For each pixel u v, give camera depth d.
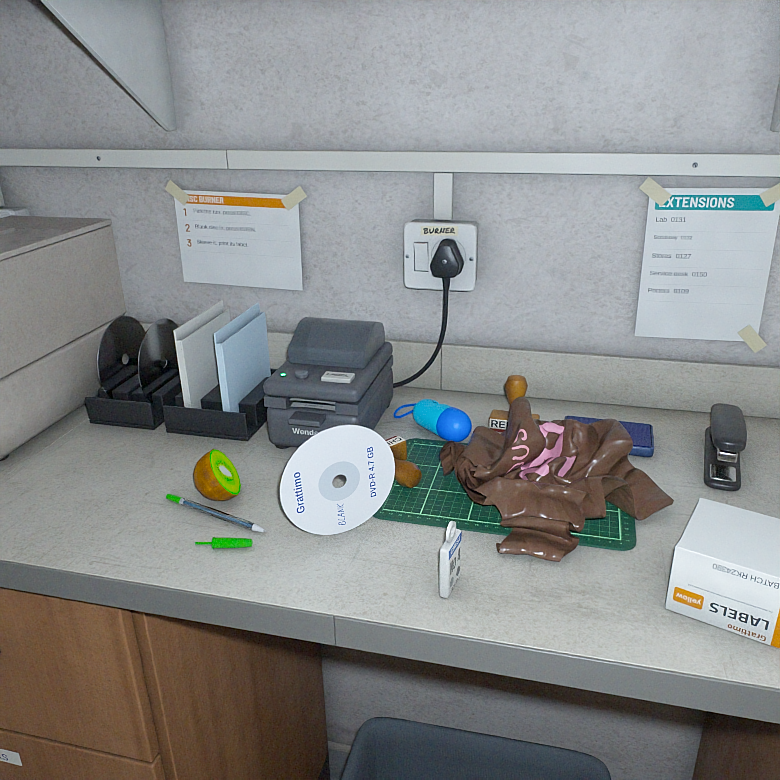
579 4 0.830
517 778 1.096
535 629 0.600
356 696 1.367
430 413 0.906
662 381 0.963
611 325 0.967
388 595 0.642
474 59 0.880
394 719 1.125
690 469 0.832
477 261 0.976
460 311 1.012
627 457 0.796
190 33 0.952
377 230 0.995
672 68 0.832
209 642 0.885
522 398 0.802
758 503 0.765
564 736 1.278
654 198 0.883
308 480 0.690
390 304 1.034
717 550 0.586
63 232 0.942
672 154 0.850
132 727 0.783
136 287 1.128
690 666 0.560
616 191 0.899
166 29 0.958
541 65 0.864
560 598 0.634
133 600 0.673
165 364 1.072
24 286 0.877
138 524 0.750
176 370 1.023
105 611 0.718
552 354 0.986
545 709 1.264
